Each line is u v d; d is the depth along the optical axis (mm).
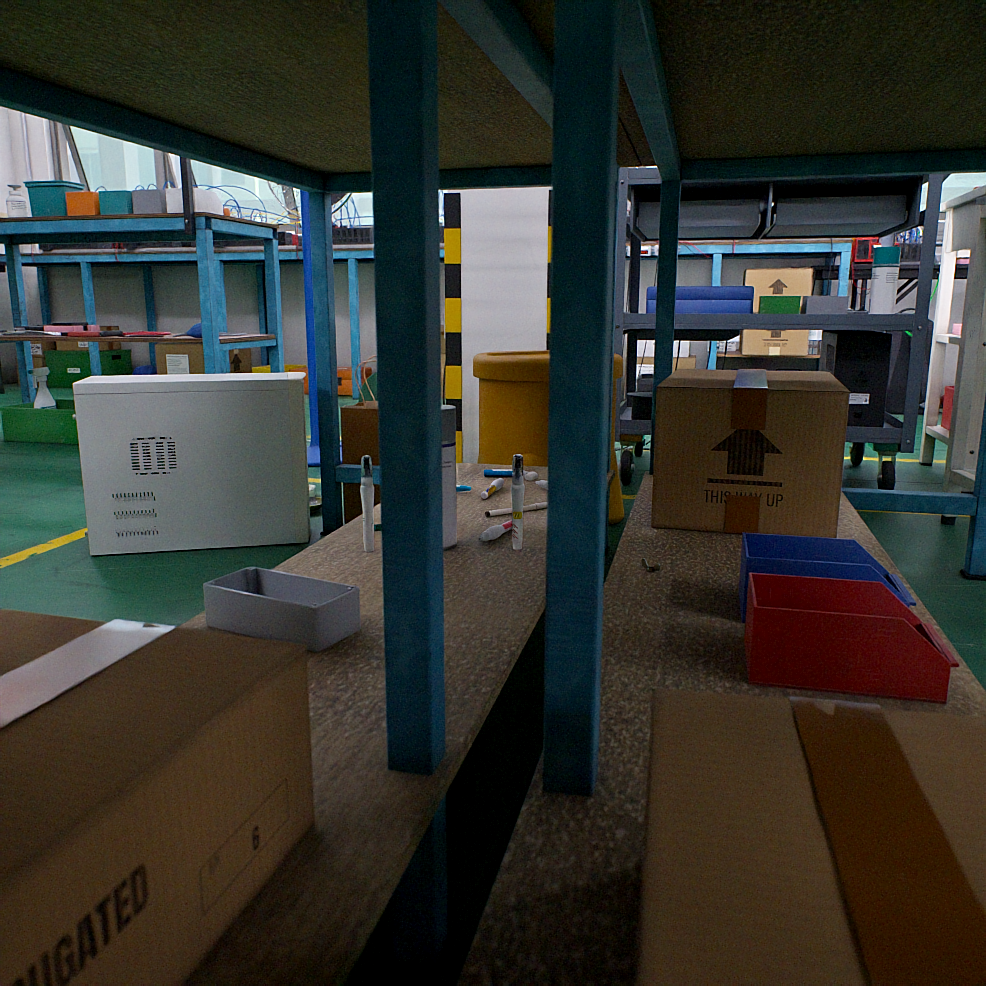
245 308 5450
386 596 615
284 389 1811
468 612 973
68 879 355
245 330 5482
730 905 324
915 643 745
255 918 489
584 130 518
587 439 556
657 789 402
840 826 371
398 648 622
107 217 2830
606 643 884
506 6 738
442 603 639
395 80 539
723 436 1277
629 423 2446
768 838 365
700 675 808
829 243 3987
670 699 493
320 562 1160
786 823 375
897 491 1667
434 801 609
